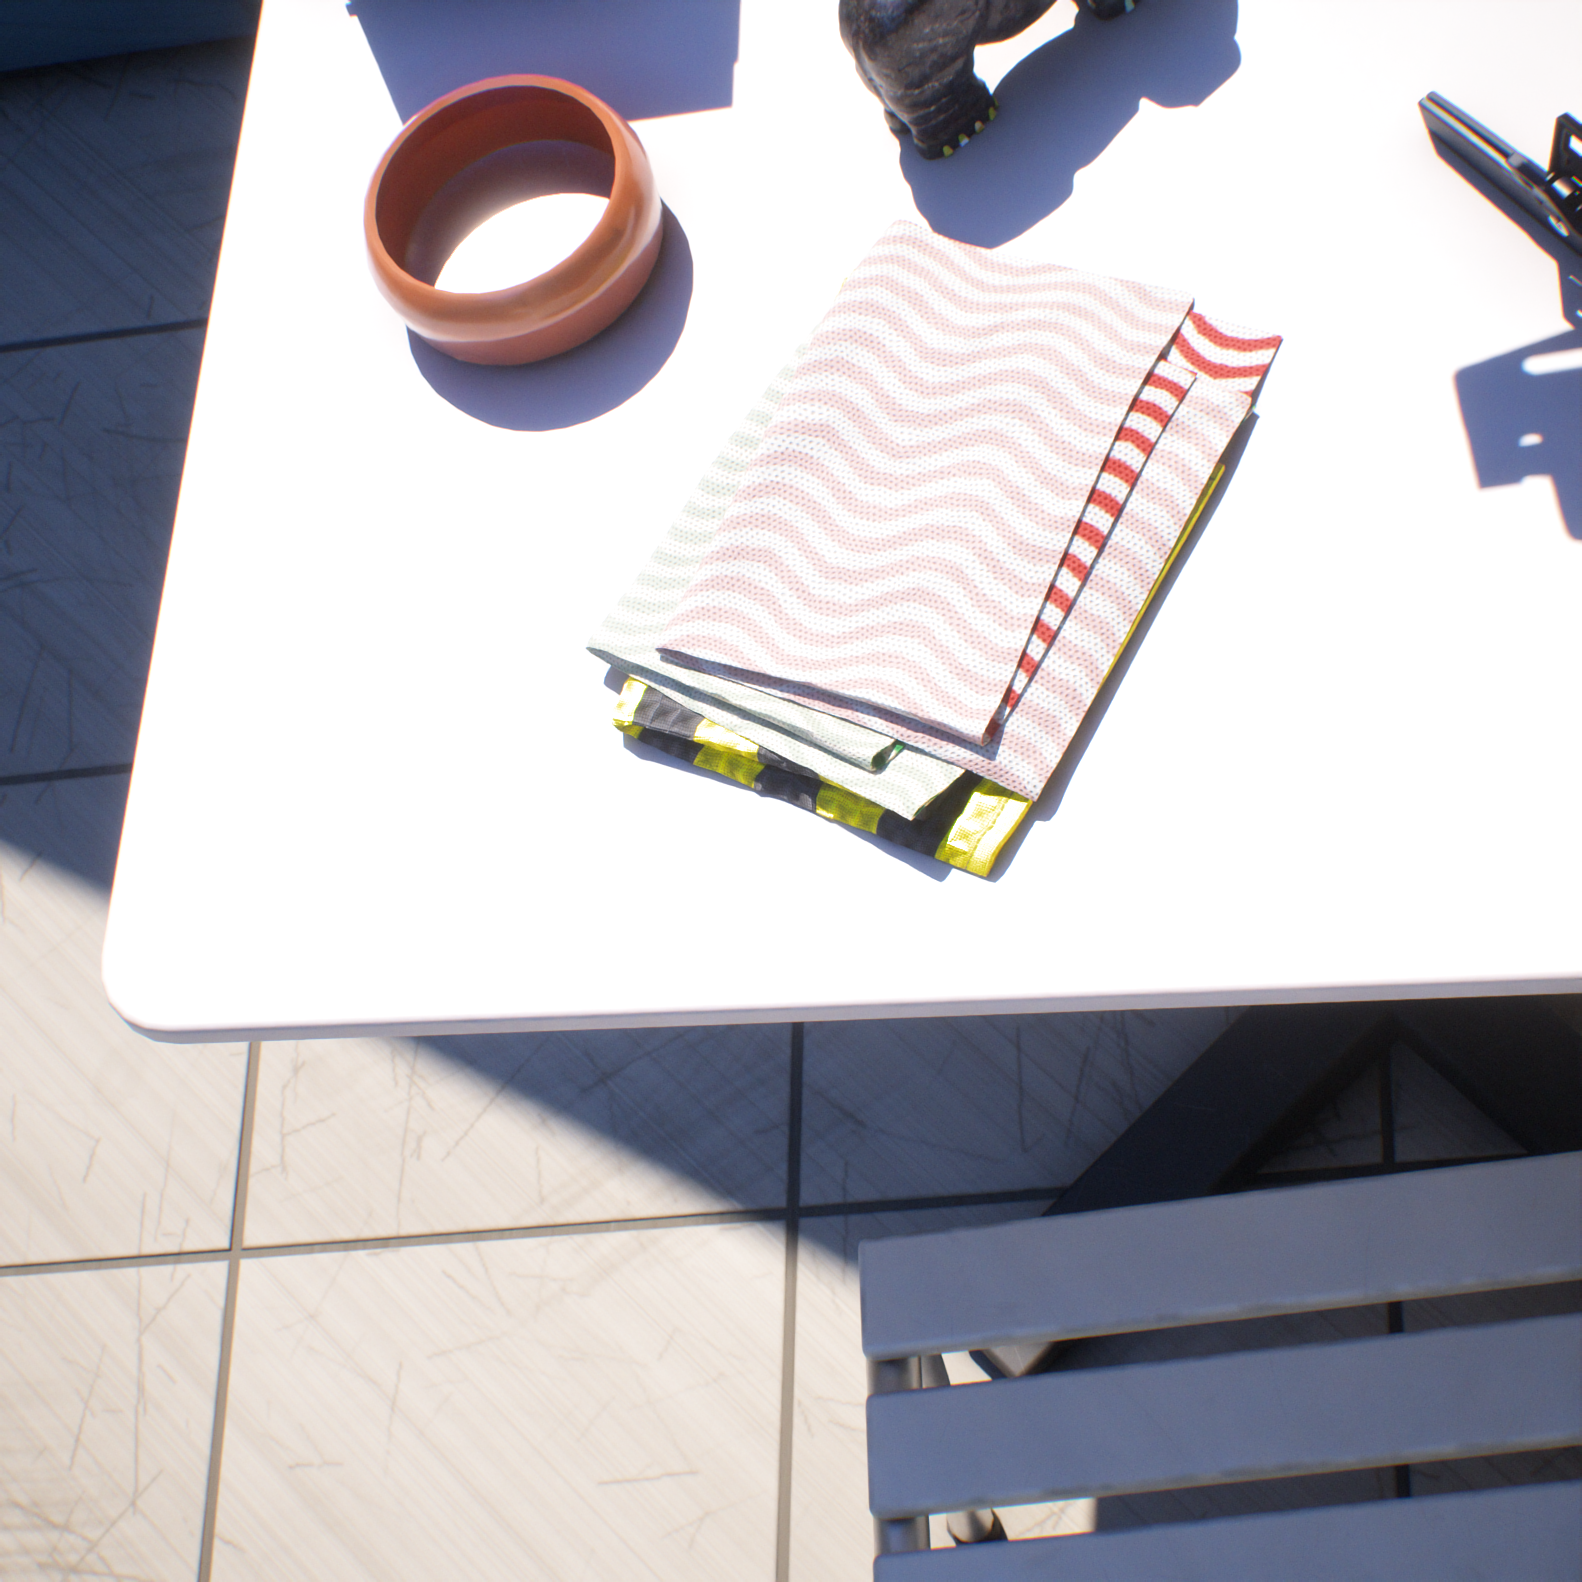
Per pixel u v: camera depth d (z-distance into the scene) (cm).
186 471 153.4
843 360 145.4
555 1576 209.5
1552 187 137.7
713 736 140.3
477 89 152.4
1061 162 149.8
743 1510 208.6
